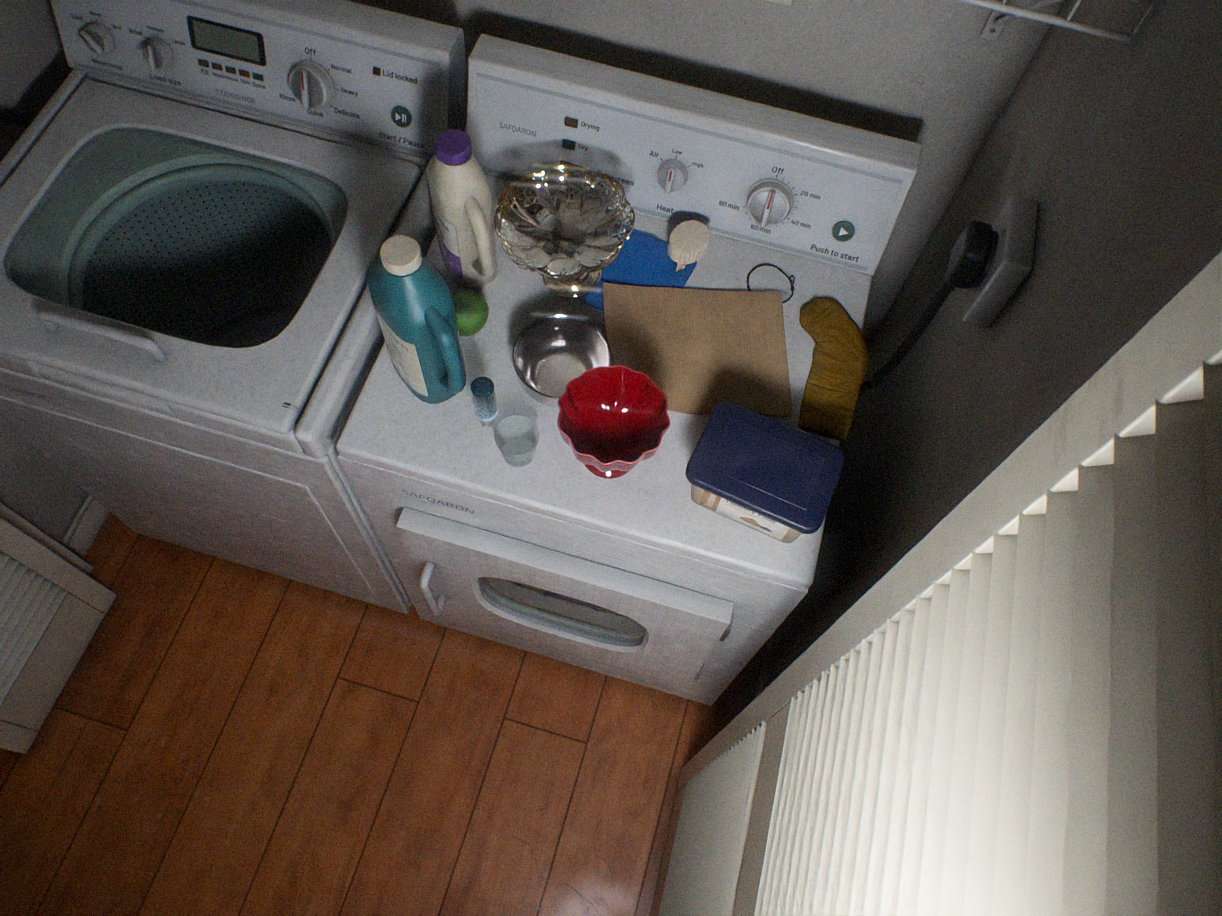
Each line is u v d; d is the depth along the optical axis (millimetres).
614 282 1385
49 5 1573
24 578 1738
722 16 1347
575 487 1240
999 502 530
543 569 1347
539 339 1308
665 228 1441
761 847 943
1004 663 485
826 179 1333
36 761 1898
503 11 1448
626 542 1252
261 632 2042
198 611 2054
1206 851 296
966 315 1109
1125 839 332
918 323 1226
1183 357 370
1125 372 416
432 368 1195
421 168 1480
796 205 1372
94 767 1900
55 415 1461
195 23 1405
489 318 1349
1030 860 389
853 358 1347
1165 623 338
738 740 1274
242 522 1723
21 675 1802
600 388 1210
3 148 1564
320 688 1997
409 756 1947
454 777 1934
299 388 1273
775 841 887
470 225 1240
